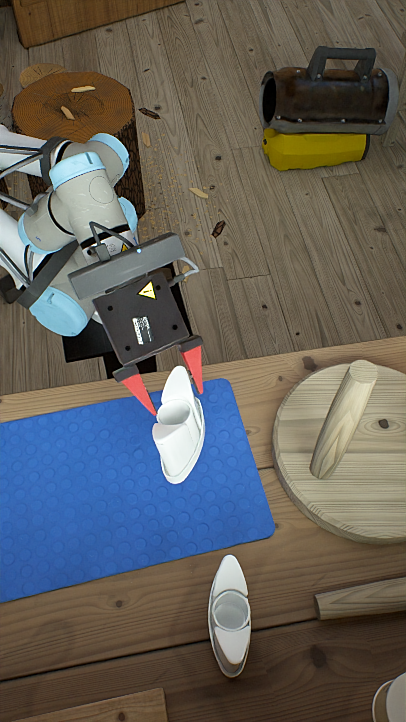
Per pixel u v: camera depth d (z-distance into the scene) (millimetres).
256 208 2429
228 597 768
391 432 891
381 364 1000
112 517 857
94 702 742
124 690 748
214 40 3041
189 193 2470
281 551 838
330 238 2346
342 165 2566
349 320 2141
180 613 795
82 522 853
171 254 672
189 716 735
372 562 832
